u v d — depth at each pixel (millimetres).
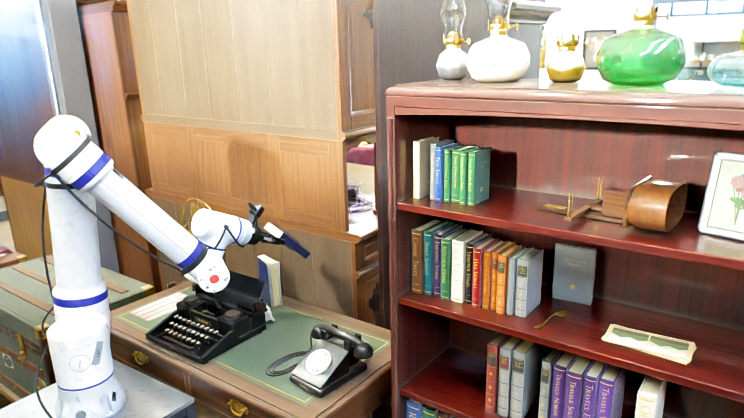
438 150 1442
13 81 3689
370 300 2290
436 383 1660
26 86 3599
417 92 1359
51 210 1728
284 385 1694
